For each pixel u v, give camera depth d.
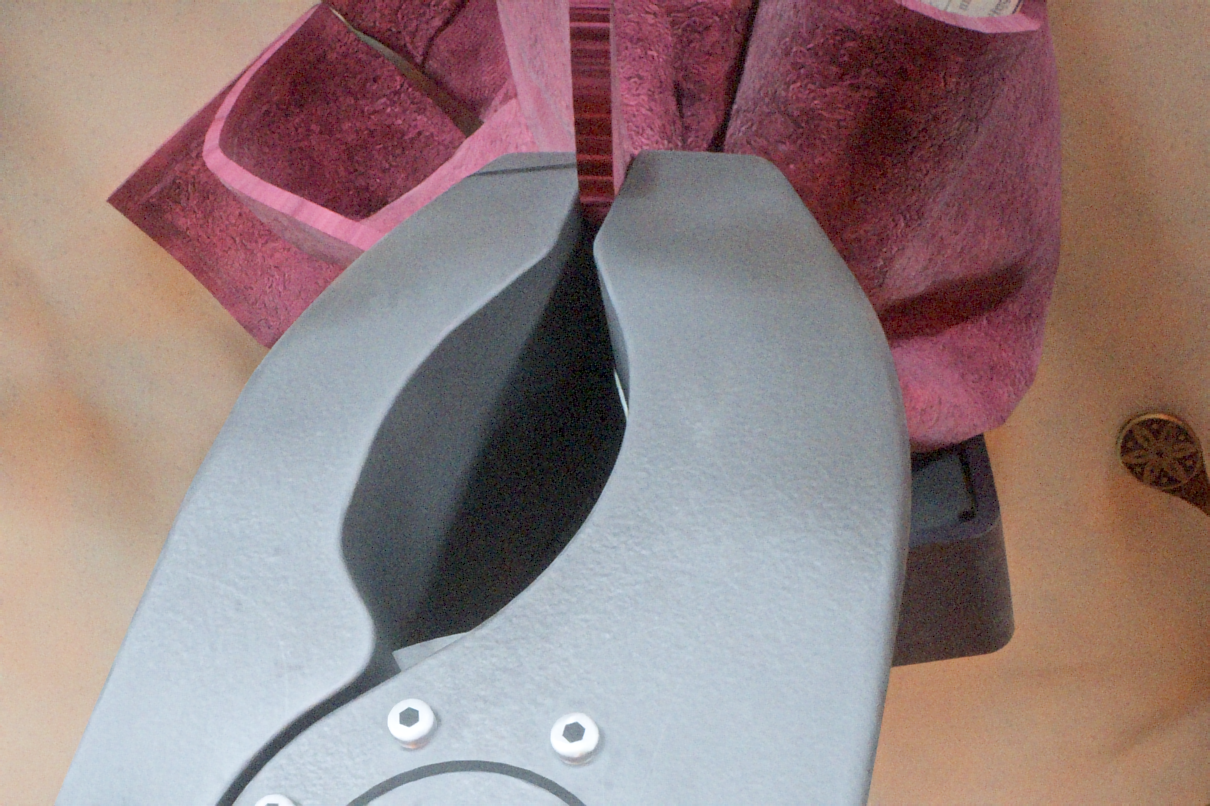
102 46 0.242
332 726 0.095
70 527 0.390
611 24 0.103
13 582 0.420
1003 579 0.240
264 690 0.098
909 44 0.138
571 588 0.093
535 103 0.155
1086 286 0.240
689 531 0.092
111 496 0.374
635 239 0.114
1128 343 0.248
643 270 0.111
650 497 0.095
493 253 0.118
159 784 0.098
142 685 0.102
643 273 0.110
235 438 0.111
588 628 0.091
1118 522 0.295
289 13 0.230
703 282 0.107
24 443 0.360
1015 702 0.367
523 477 0.136
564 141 0.148
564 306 0.124
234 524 0.106
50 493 0.377
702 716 0.086
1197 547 0.293
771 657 0.086
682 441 0.096
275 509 0.106
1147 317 0.241
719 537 0.091
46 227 0.289
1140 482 0.276
